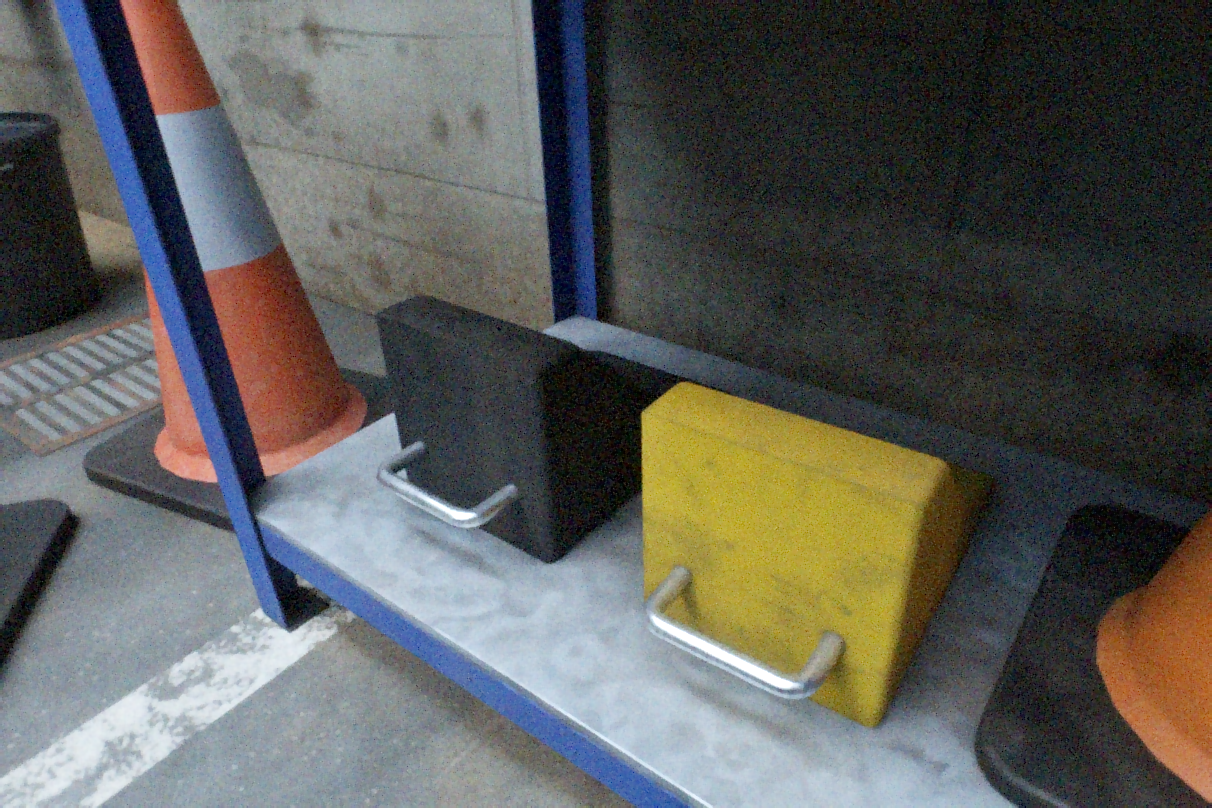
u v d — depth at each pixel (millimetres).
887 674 407
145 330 1183
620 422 560
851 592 395
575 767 549
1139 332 584
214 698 607
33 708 605
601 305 901
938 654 471
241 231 759
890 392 727
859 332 721
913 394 714
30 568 708
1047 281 608
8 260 1124
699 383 708
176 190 524
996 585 517
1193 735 381
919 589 405
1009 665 440
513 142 878
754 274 762
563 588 527
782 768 411
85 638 664
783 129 684
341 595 567
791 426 408
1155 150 533
